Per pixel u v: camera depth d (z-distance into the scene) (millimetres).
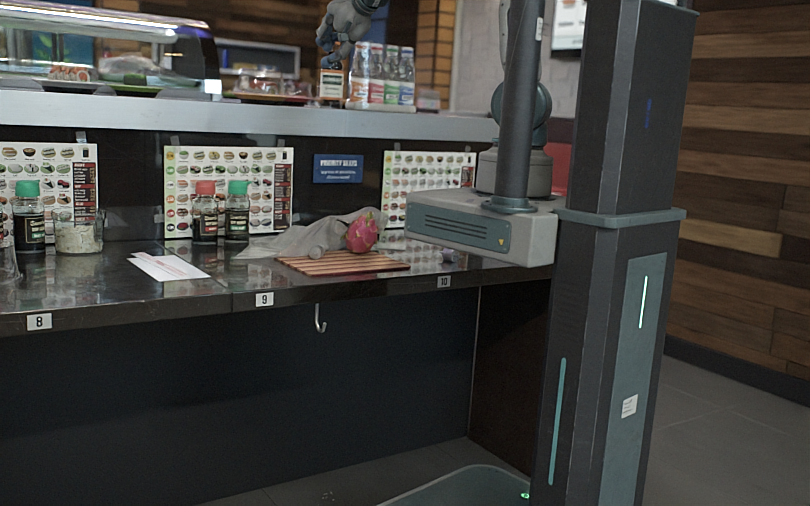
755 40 3046
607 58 1077
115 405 1781
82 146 1618
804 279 2929
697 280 3323
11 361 1632
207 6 8901
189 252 1636
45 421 1697
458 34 8252
